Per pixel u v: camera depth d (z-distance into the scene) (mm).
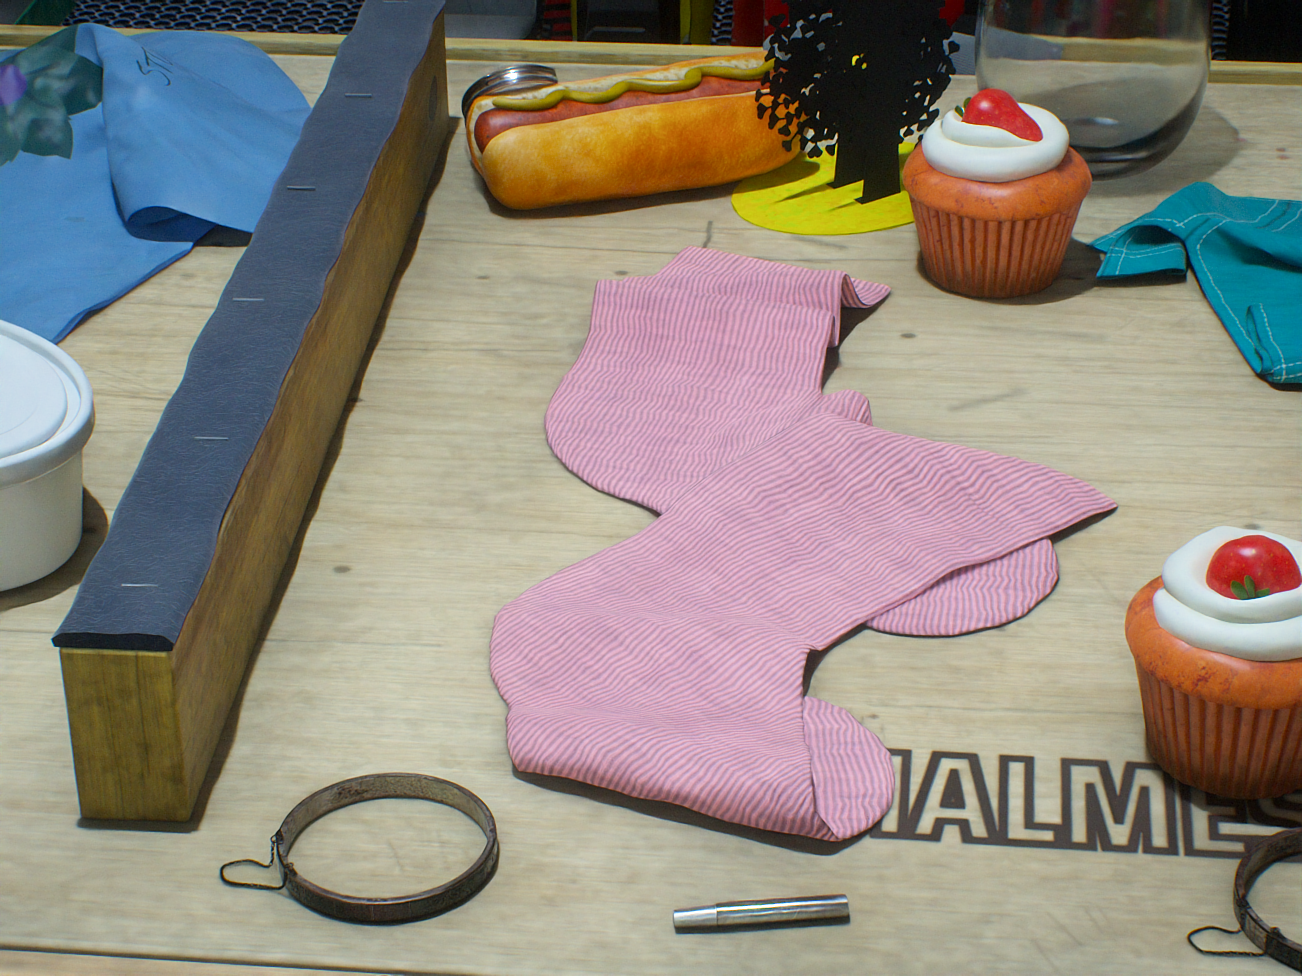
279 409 1001
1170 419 1106
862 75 1247
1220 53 3711
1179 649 874
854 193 1288
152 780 883
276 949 838
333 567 1020
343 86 1227
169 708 870
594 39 2172
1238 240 1210
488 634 981
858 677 956
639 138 1263
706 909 842
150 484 936
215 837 885
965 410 1114
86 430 1001
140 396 1132
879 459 1042
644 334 1147
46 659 972
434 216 1274
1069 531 1035
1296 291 1193
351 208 1124
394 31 1280
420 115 1273
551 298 1202
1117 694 946
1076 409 1113
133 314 1194
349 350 1125
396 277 1221
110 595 877
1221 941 836
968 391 1127
